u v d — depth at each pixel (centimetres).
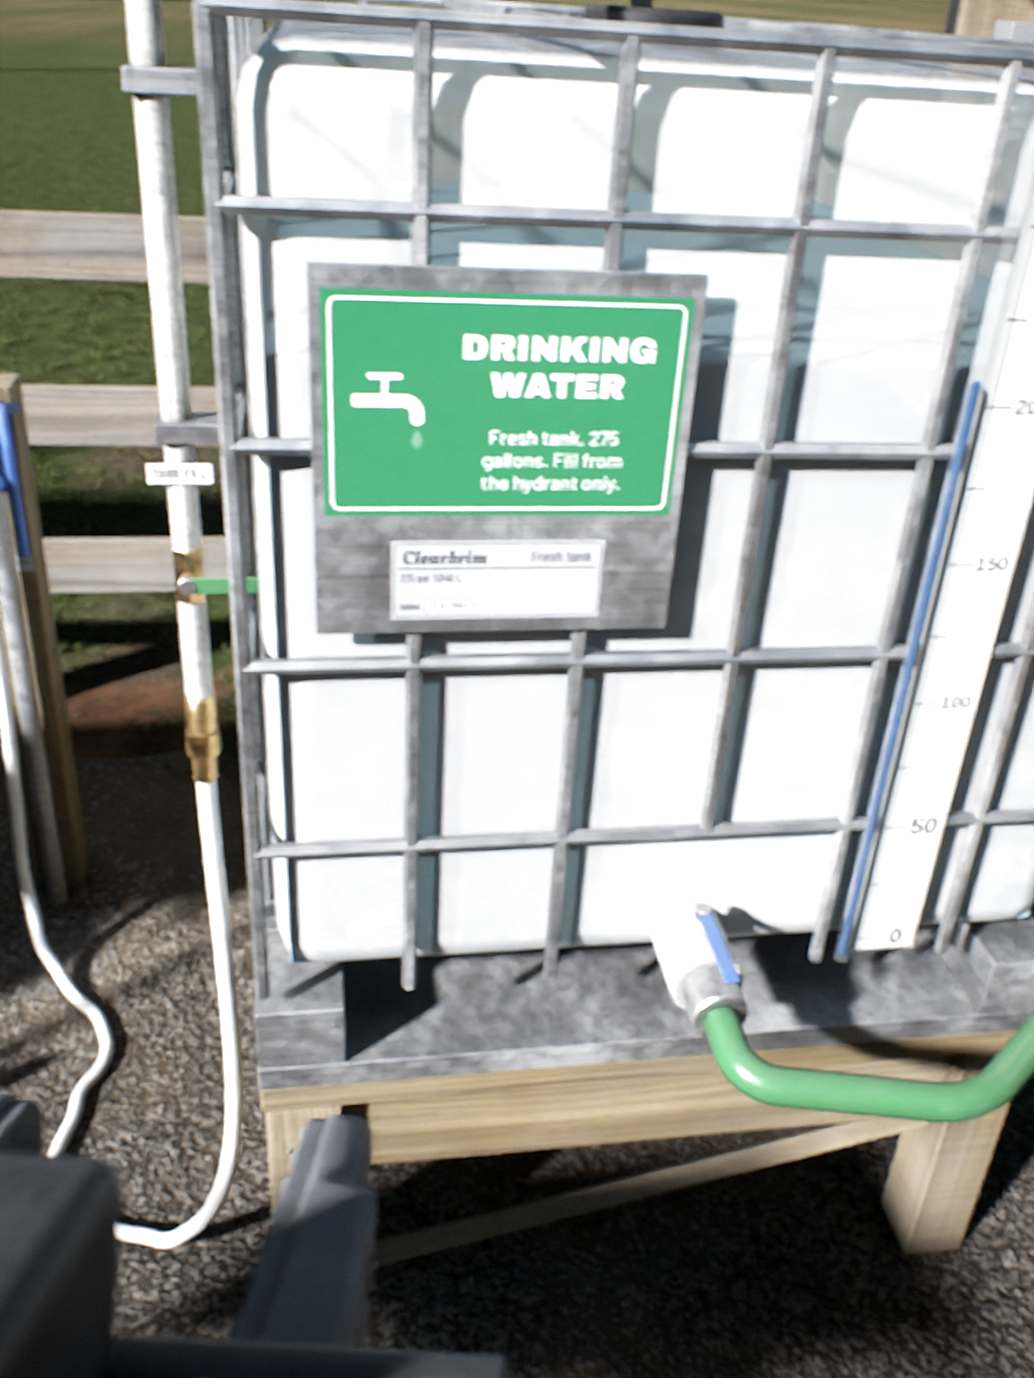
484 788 133.5
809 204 104.9
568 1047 149.1
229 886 245.6
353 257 147.3
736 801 138.0
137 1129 193.2
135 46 100.5
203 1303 168.8
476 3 155.6
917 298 146.9
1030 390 116.1
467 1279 174.3
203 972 224.2
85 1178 11.8
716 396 115.9
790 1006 157.4
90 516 399.6
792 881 145.2
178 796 271.1
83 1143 190.3
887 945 149.1
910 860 142.9
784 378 112.7
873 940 148.3
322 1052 143.1
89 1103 197.0
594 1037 150.6
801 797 139.3
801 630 130.2
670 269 153.1
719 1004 132.7
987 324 136.6
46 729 223.6
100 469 441.3
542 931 144.8
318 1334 15.1
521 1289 173.5
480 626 118.9
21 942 228.0
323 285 101.2
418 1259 176.6
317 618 115.7
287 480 113.2
